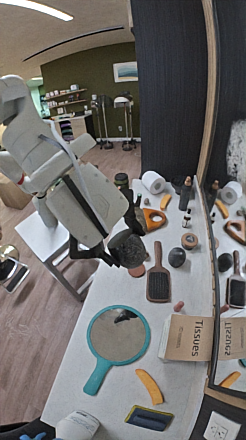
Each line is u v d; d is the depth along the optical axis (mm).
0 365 716
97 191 226
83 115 3580
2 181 1949
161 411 204
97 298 488
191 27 316
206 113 597
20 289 1294
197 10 223
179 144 779
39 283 1347
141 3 261
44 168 146
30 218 983
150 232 679
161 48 445
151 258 585
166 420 170
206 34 320
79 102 3606
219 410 108
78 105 3674
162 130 752
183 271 530
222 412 97
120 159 3207
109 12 924
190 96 584
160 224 680
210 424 89
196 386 226
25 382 657
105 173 2792
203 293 443
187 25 313
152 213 735
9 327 1002
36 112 173
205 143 653
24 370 737
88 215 217
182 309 432
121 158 3244
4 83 133
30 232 886
